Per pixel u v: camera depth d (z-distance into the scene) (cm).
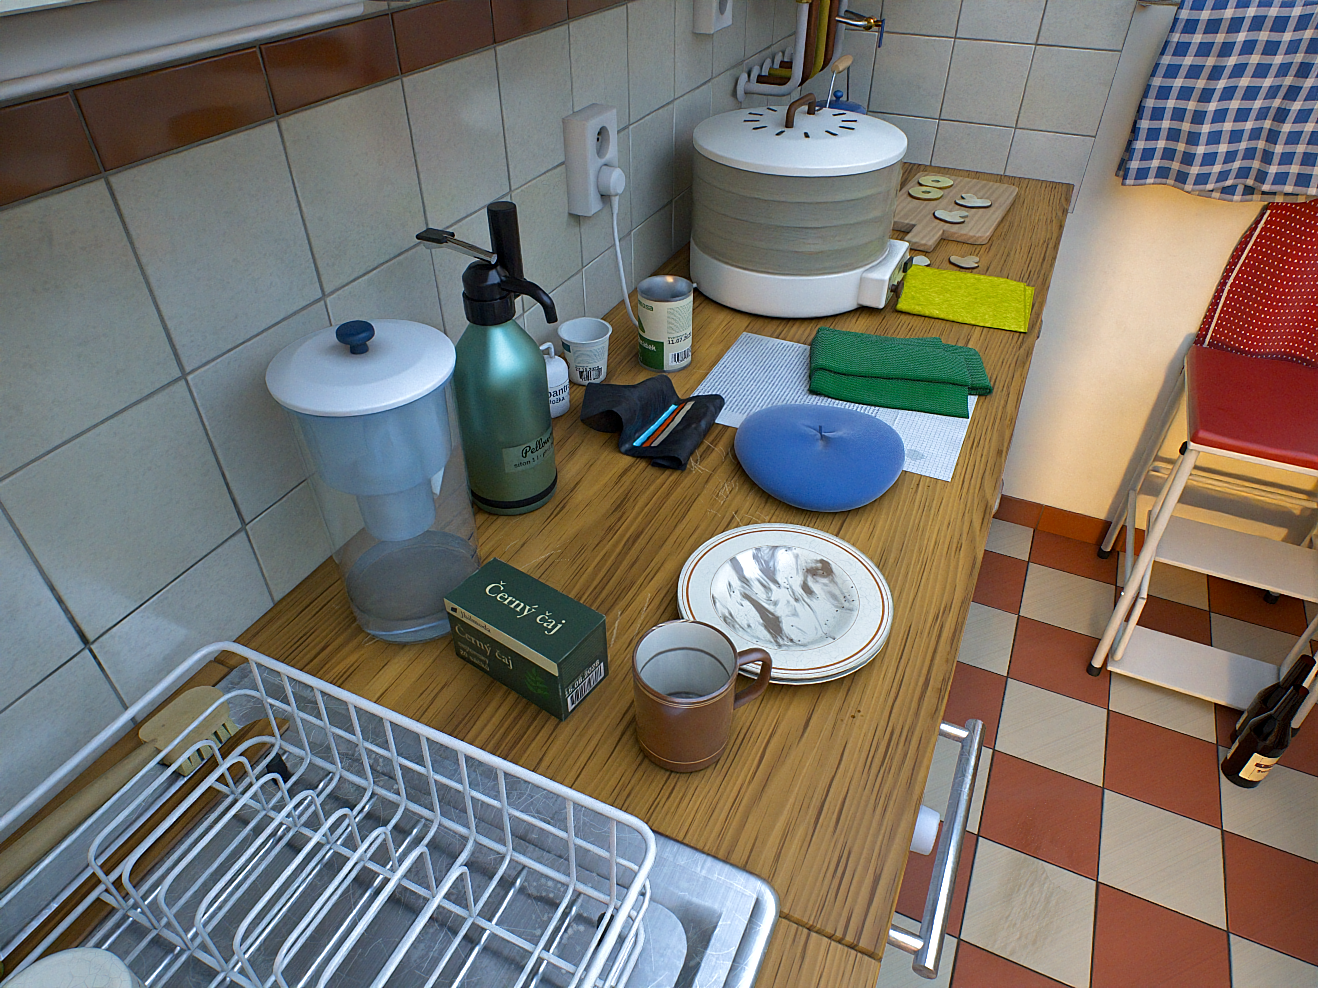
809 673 70.3
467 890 52.7
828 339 113.5
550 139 102.5
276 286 71.1
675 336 111.1
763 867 60.1
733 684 62.1
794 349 119.1
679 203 142.9
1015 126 172.9
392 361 63.4
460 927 57.2
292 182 70.0
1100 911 144.9
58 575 60.3
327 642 76.6
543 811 63.2
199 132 61.2
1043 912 144.8
